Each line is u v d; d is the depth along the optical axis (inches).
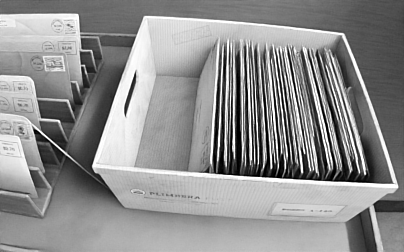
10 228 15.84
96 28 29.03
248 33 20.85
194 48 21.89
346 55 19.41
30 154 16.85
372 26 26.70
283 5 26.15
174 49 22.03
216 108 16.92
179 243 16.02
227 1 26.30
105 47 25.99
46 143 16.61
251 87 17.51
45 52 18.58
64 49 19.98
